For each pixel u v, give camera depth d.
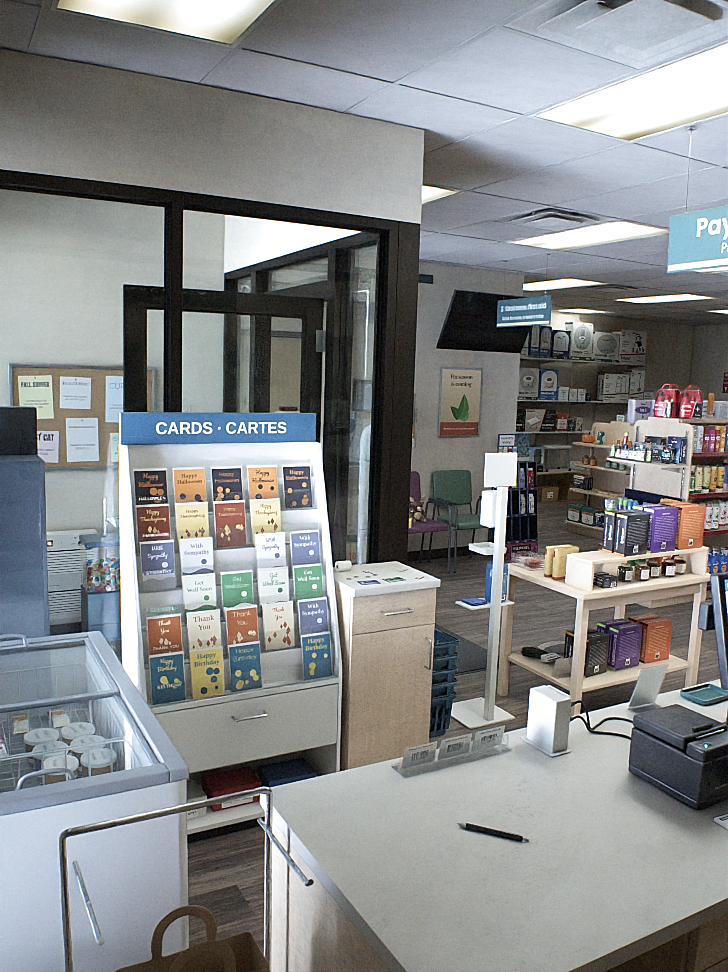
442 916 1.267
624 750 1.874
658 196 4.446
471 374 7.821
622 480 9.273
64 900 1.330
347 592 3.181
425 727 3.424
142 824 1.816
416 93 2.974
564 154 3.708
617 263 7.015
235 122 3.008
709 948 1.364
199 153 2.961
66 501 5.123
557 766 1.789
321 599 3.204
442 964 1.157
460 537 8.057
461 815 1.574
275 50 2.605
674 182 4.116
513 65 2.664
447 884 1.351
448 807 1.603
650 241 5.862
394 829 1.517
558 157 3.763
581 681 3.994
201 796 3.040
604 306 10.909
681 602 6.574
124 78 2.793
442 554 7.975
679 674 4.932
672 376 13.367
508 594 4.432
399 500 3.611
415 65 2.701
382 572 3.414
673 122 3.149
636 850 1.462
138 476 2.959
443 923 1.250
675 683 4.779
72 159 2.752
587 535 9.375
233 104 2.994
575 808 1.609
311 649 3.150
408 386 3.548
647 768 1.707
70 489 5.125
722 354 12.993
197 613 2.959
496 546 4.033
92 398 5.098
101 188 2.813
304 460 3.324
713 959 1.377
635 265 7.080
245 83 2.920
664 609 6.375
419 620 3.326
